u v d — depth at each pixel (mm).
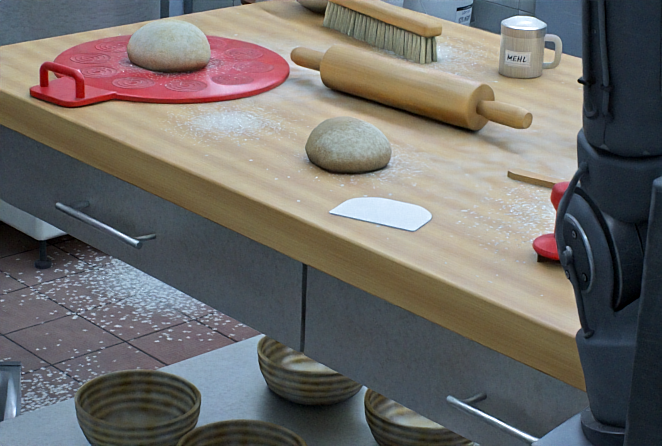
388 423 2881
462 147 2396
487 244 2047
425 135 2442
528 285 1931
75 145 2454
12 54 2761
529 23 2724
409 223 2097
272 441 2855
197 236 2310
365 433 3015
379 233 2067
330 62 2601
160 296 4096
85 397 2959
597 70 1283
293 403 3114
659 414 1112
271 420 3047
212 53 2770
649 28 1242
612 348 1359
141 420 3010
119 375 3013
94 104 2520
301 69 2745
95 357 3766
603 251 1340
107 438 2843
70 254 4330
